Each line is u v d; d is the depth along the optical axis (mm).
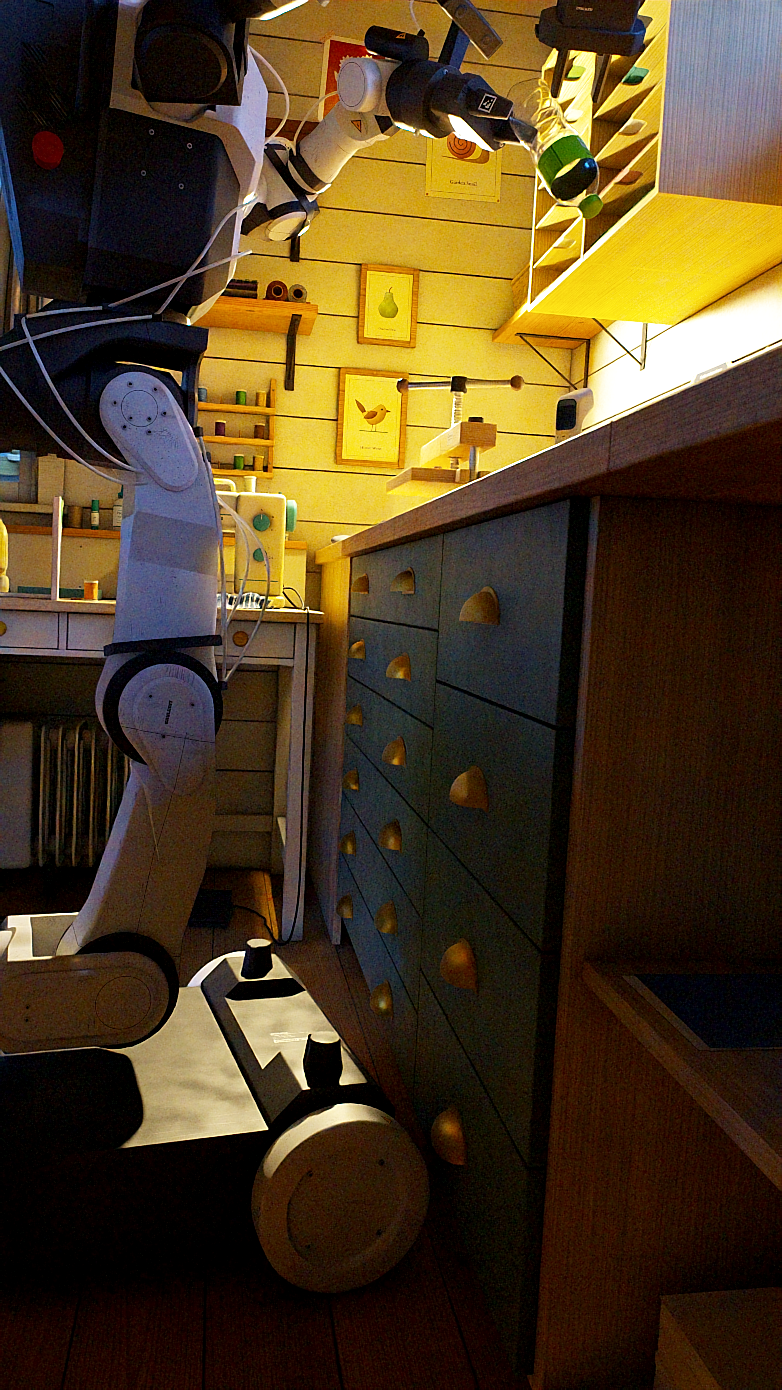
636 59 1831
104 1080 1293
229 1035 1421
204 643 1283
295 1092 1207
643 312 2212
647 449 647
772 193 1607
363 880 1953
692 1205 919
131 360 1335
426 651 1440
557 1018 905
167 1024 1469
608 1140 902
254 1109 1238
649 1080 902
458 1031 1180
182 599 1278
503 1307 970
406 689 1581
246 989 1532
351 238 2864
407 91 1423
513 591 1022
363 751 2015
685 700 876
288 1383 1039
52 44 1129
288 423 2884
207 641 1285
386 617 1796
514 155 2909
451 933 1231
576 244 2074
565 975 888
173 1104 1241
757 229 1711
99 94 1150
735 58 1580
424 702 1441
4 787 2566
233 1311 1139
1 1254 1116
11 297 2721
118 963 1256
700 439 575
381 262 2882
